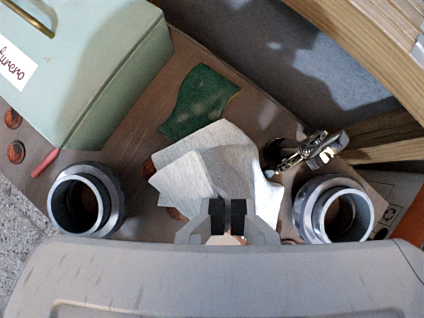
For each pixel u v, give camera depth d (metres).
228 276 0.108
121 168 0.372
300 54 0.535
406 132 0.356
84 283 0.105
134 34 0.251
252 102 0.368
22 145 0.369
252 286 0.103
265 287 0.102
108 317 0.094
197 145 0.340
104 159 0.372
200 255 0.118
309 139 0.267
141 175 0.372
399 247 0.110
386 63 0.260
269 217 0.353
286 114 0.368
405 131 0.362
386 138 0.404
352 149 0.504
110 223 0.313
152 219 0.374
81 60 0.252
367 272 0.102
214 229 0.161
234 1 0.514
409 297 0.088
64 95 0.253
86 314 0.095
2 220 1.006
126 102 0.339
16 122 0.369
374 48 0.255
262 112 0.368
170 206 0.339
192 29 0.808
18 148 0.370
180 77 0.368
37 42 0.252
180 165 0.192
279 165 0.266
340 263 0.108
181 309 0.096
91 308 0.098
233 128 0.346
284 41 0.533
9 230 1.007
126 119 0.370
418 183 0.470
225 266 0.112
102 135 0.340
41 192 0.374
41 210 0.375
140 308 0.096
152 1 0.645
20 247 1.008
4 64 0.252
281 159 0.283
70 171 0.312
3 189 1.002
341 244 0.118
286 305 0.094
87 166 0.311
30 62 0.252
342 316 0.089
